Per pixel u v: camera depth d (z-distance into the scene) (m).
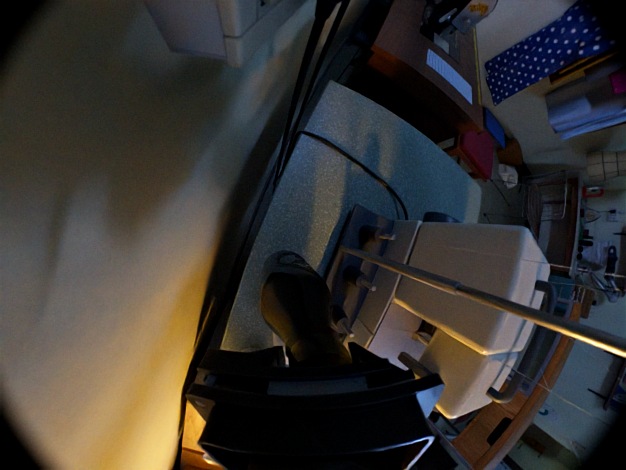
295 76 0.360
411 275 0.154
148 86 0.054
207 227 0.274
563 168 1.123
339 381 0.069
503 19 0.526
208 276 0.398
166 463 0.218
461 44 0.415
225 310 0.899
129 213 0.083
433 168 0.392
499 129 1.275
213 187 0.232
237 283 1.049
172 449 0.264
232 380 0.075
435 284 0.125
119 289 0.086
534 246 0.115
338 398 0.058
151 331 0.145
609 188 0.835
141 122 0.064
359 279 0.289
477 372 0.117
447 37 0.396
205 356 0.079
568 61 0.357
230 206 0.384
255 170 0.503
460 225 0.202
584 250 0.944
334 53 0.927
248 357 0.082
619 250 0.716
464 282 0.169
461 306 0.160
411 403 0.051
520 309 0.057
